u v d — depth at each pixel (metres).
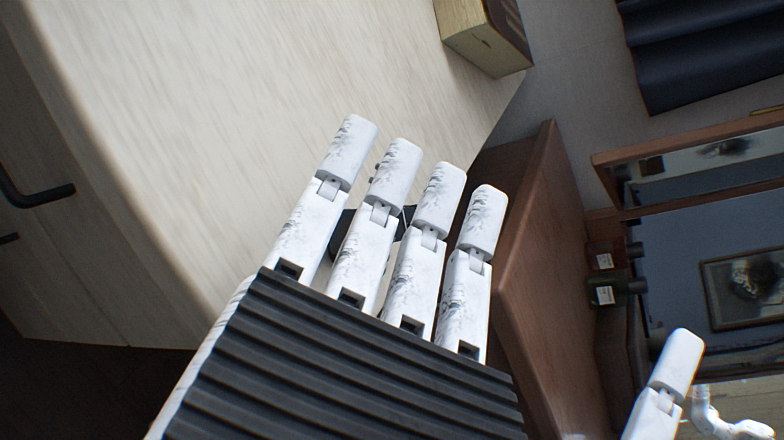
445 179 0.171
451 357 0.111
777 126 0.409
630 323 0.632
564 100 0.688
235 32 0.199
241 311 0.090
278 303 0.097
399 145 0.170
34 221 0.282
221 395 0.069
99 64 0.141
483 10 0.384
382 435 0.078
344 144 0.162
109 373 0.712
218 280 0.170
